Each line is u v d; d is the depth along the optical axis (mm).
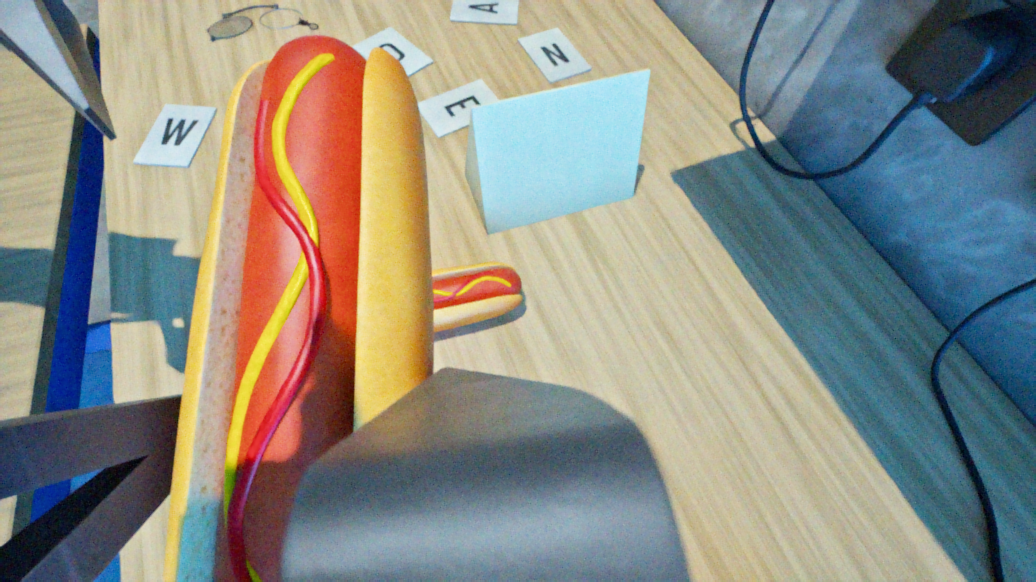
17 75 512
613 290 386
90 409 82
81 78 109
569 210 418
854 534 308
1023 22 274
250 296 88
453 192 429
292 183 90
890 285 394
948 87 297
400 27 535
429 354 92
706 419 340
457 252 400
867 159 369
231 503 78
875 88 371
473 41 526
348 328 90
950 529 310
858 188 410
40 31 103
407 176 94
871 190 400
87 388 843
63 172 454
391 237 89
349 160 96
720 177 444
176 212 413
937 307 381
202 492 83
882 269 401
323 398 84
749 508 314
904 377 357
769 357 363
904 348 368
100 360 867
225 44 516
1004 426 342
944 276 369
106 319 1174
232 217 94
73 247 443
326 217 91
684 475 322
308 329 84
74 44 122
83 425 77
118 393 340
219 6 546
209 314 87
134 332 361
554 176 389
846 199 424
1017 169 307
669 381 352
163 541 298
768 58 451
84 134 501
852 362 362
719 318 377
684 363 359
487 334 367
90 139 509
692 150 458
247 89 100
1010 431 340
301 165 91
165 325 365
